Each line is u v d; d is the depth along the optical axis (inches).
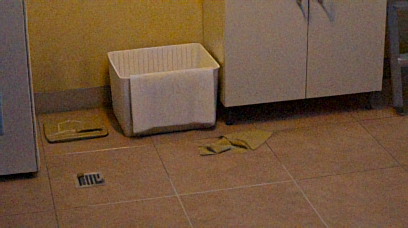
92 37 155.71
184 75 146.50
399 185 132.67
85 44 155.86
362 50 152.70
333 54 151.59
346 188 132.04
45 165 139.48
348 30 150.63
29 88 129.90
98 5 153.85
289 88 151.88
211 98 148.75
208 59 154.19
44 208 126.94
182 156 142.29
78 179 136.37
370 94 158.40
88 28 154.93
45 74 156.03
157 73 145.42
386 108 159.44
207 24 156.39
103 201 128.88
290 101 162.66
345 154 142.52
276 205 127.59
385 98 163.71
